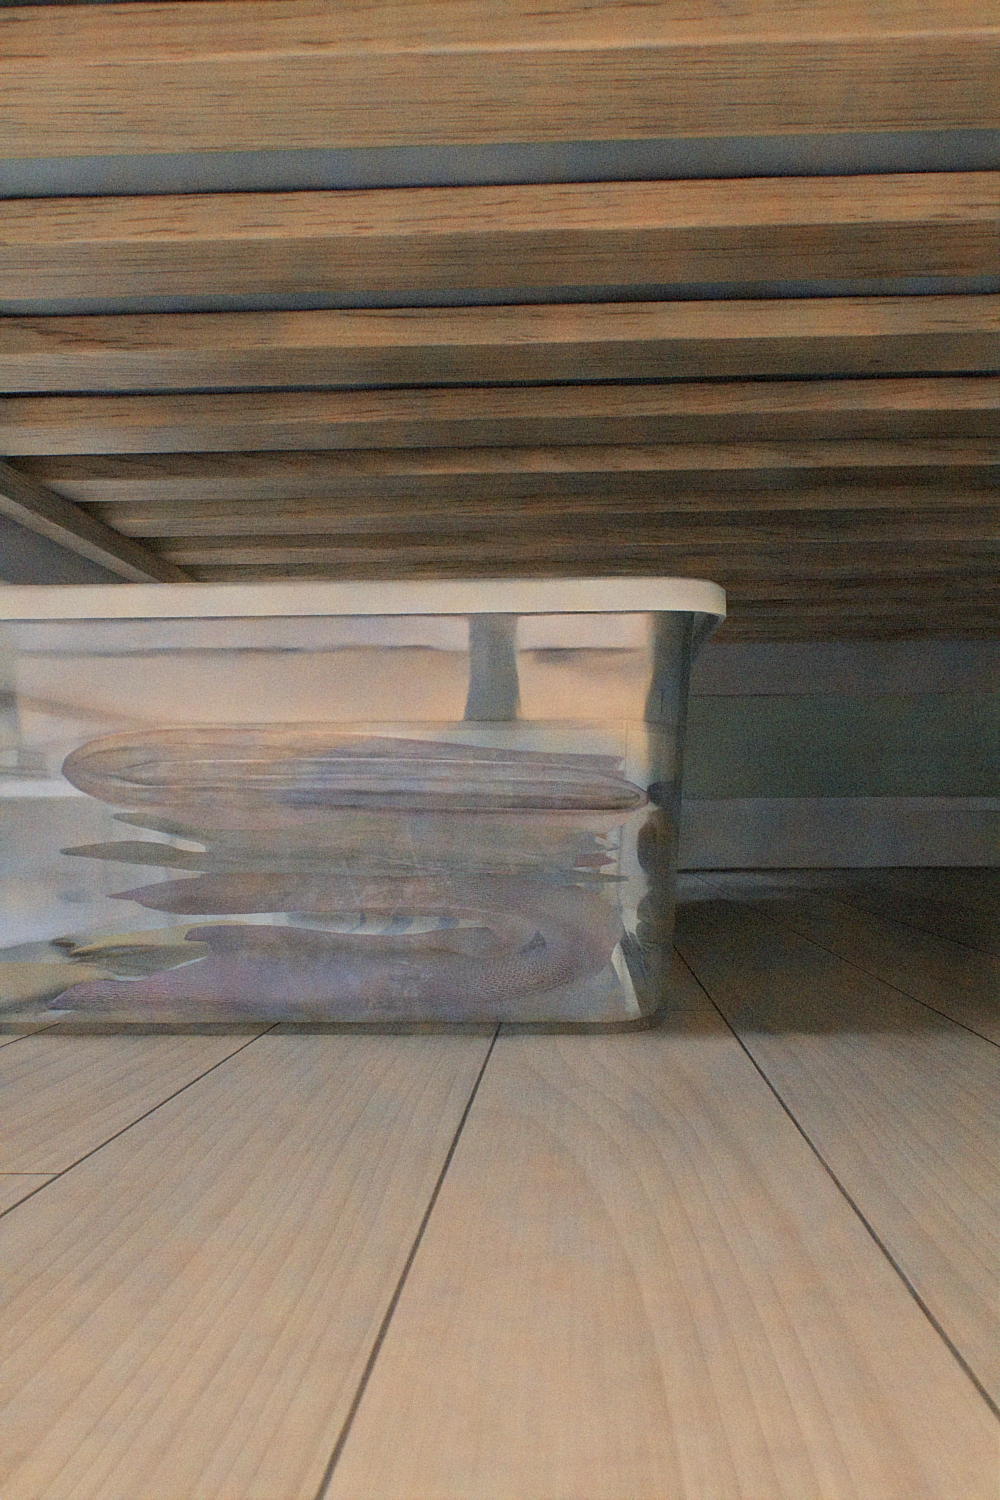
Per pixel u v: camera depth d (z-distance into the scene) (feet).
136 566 4.042
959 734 6.820
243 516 3.752
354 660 2.484
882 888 5.006
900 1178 1.064
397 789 1.960
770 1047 1.658
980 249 1.979
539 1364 0.711
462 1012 1.969
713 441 2.995
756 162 1.876
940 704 6.830
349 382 2.566
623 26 1.447
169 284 2.086
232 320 2.382
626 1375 0.696
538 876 1.803
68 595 1.725
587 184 1.903
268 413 2.835
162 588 1.723
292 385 2.817
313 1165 1.117
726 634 6.393
